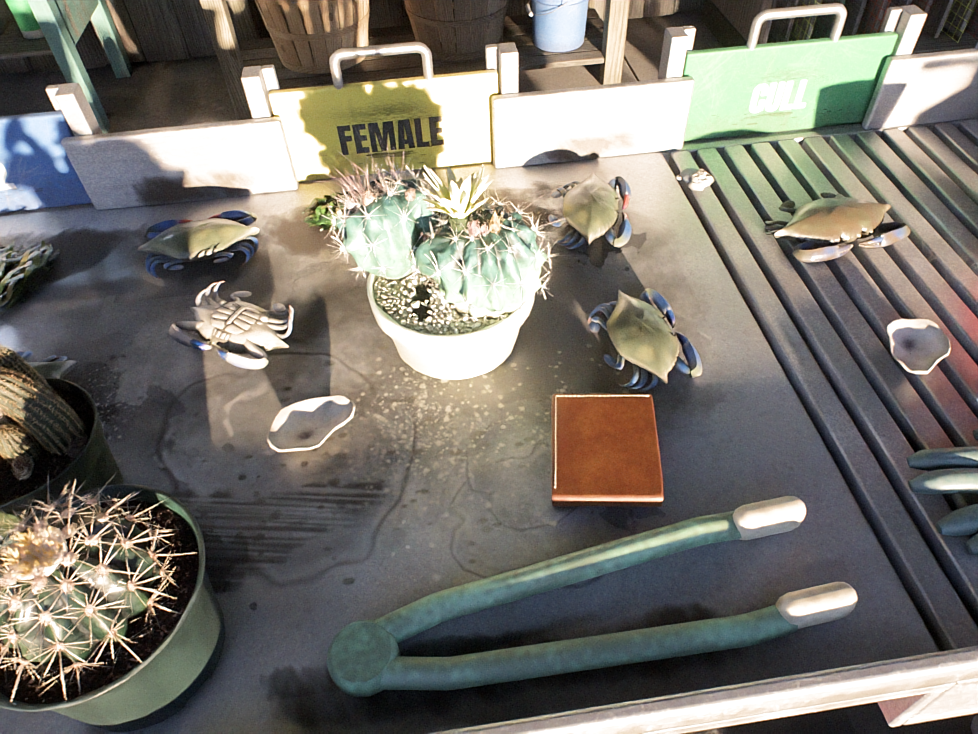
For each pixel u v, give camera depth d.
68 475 0.546
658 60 3.018
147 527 0.483
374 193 0.656
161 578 0.478
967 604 0.568
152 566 0.461
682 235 0.865
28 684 0.434
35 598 0.411
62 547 0.421
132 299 0.817
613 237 0.836
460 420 0.687
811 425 0.671
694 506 0.617
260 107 0.877
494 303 0.641
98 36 2.998
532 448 0.663
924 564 0.576
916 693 0.520
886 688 0.497
